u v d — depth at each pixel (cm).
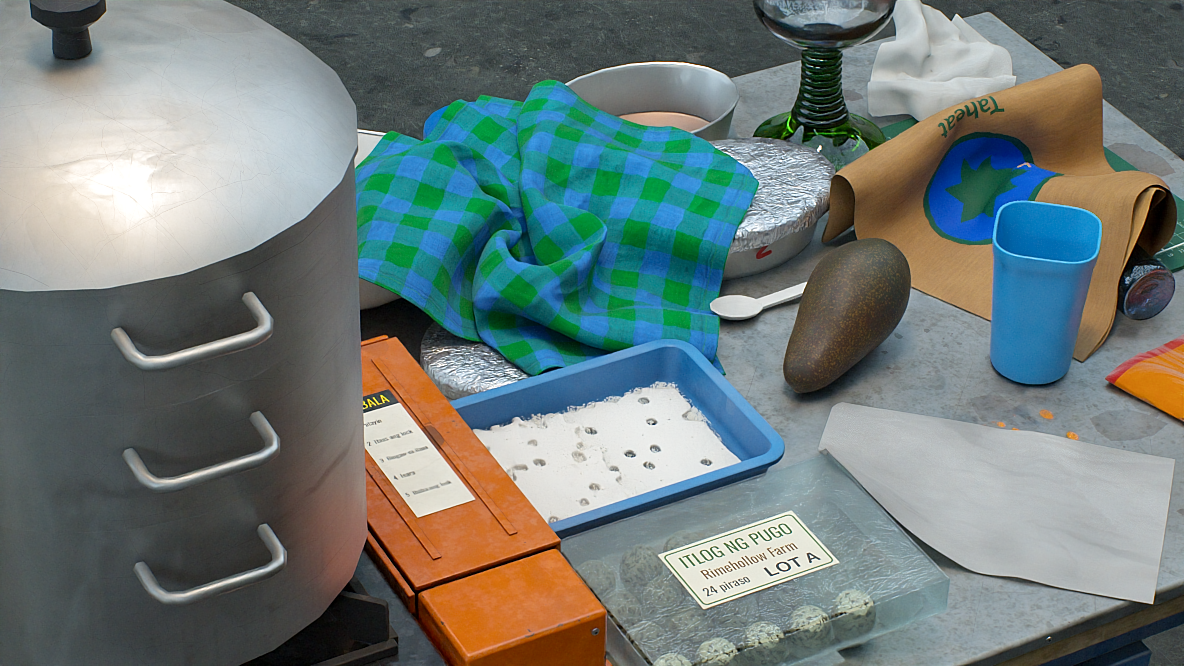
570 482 161.7
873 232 182.7
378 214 173.6
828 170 184.2
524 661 140.7
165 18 129.1
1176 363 174.1
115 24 127.6
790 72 203.2
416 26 370.4
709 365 168.4
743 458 164.9
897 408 170.3
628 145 185.0
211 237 119.7
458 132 185.6
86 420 121.9
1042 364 170.9
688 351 169.6
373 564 145.7
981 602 155.8
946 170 187.0
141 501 125.0
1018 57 205.7
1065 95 188.5
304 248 123.7
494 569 144.2
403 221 173.3
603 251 179.1
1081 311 169.4
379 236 172.0
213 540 127.9
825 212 182.6
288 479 129.5
